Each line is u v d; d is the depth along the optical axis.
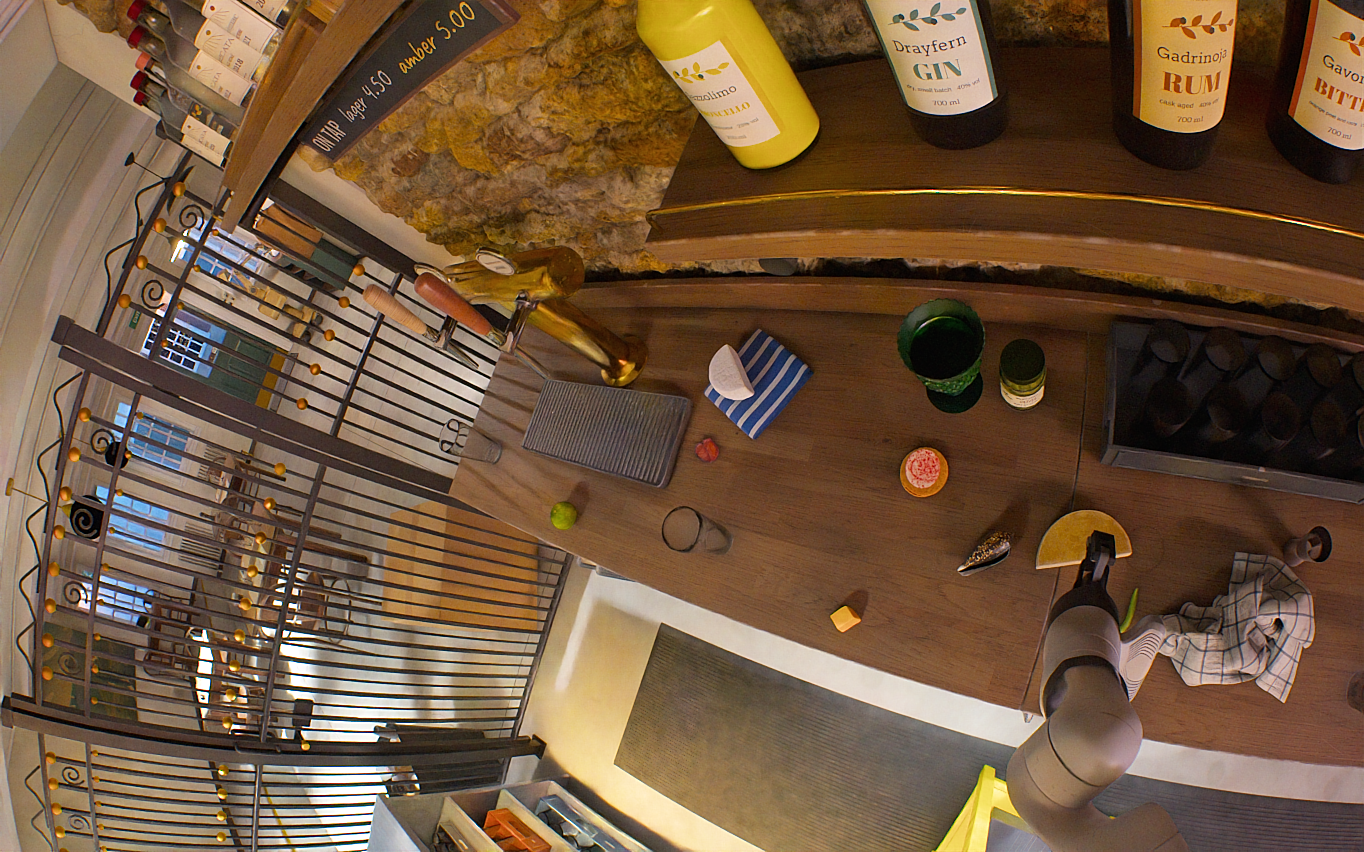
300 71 0.320
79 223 1.565
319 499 1.279
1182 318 0.528
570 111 0.693
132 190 2.899
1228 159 0.215
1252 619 0.381
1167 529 0.530
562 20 0.526
